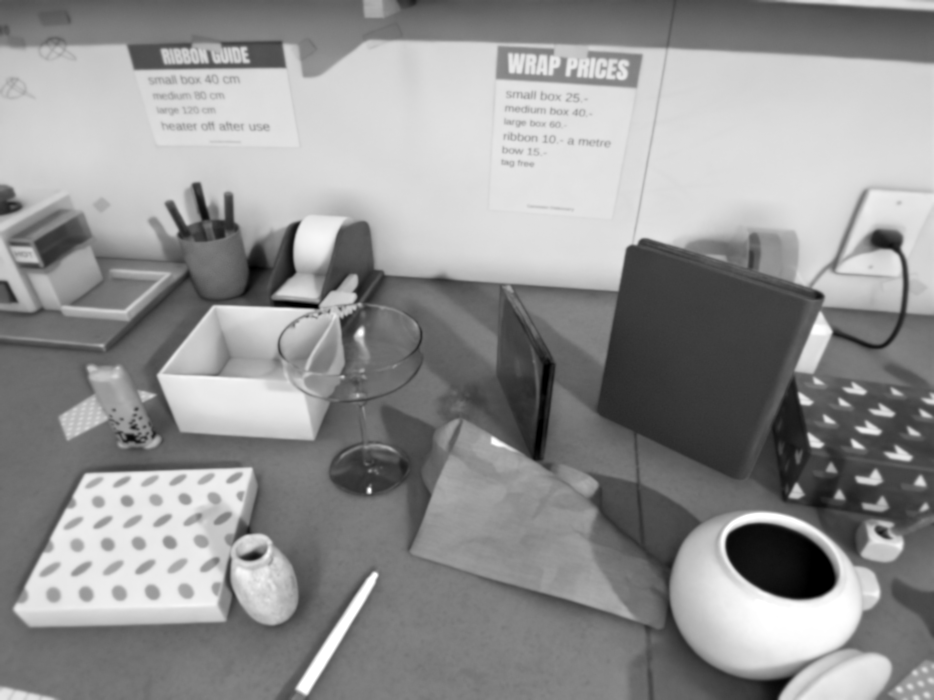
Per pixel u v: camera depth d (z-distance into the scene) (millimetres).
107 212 888
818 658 364
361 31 688
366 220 839
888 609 455
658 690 409
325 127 765
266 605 411
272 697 404
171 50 728
